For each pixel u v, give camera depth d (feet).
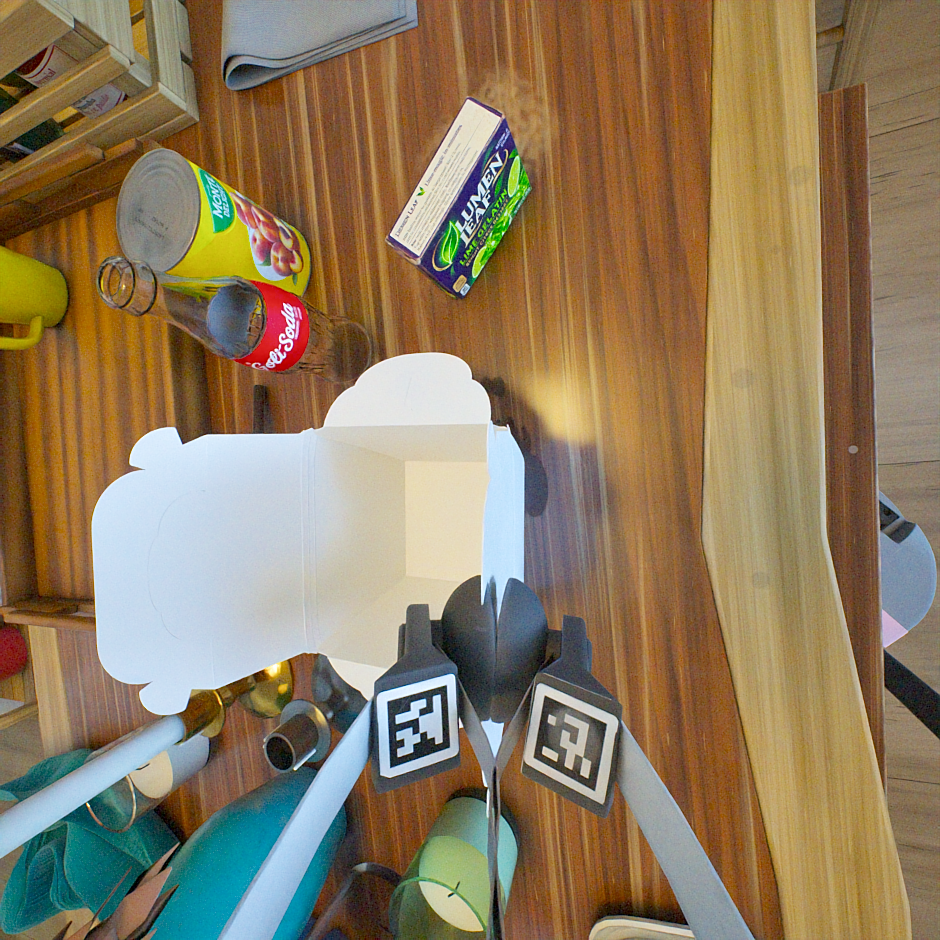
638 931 0.960
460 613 0.399
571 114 0.945
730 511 0.879
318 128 1.166
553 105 0.957
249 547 0.768
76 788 0.869
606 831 0.996
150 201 0.932
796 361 0.829
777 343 0.838
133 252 0.960
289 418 1.247
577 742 0.308
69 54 1.101
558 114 0.954
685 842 0.226
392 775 0.307
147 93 1.209
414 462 1.113
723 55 0.845
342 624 0.942
